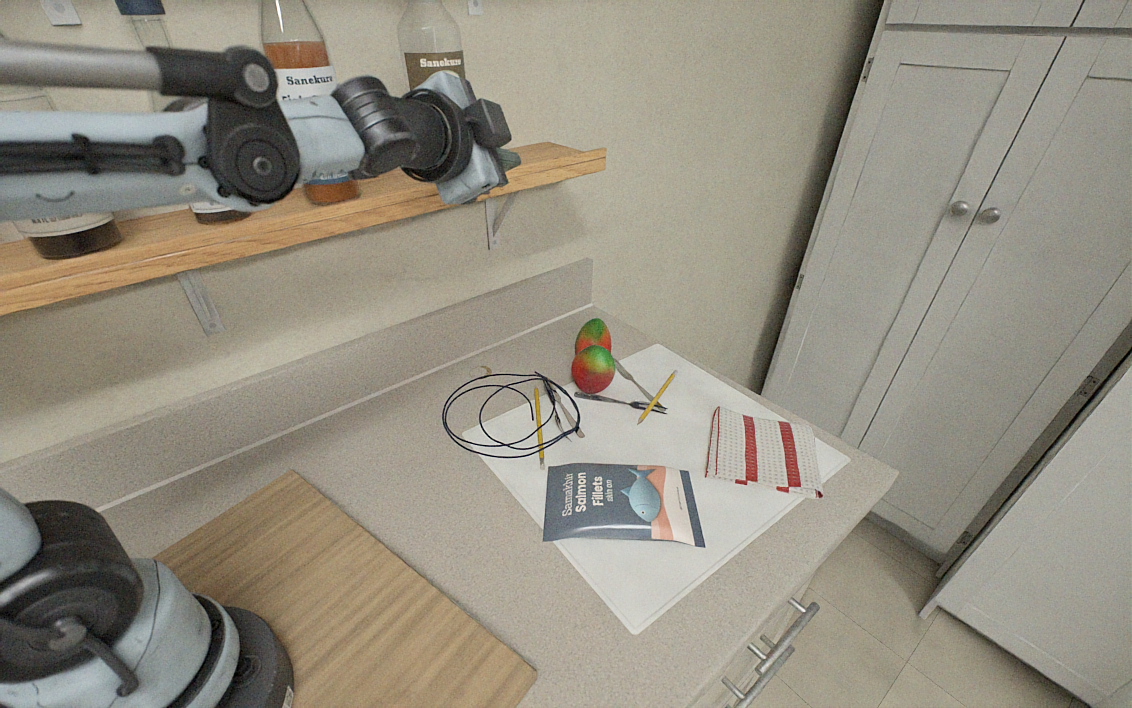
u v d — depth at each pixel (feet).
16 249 1.552
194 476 2.237
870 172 4.096
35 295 1.367
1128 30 2.865
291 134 0.912
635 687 1.534
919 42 3.534
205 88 0.754
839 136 4.702
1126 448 3.140
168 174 0.841
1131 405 3.028
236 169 0.866
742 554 1.900
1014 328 3.759
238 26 1.713
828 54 3.972
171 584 1.162
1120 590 3.446
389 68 2.063
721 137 3.617
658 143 3.244
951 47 3.416
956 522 4.618
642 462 2.275
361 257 2.360
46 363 1.811
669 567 1.852
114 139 0.783
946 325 4.073
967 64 3.388
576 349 2.777
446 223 2.556
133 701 1.069
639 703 1.499
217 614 1.322
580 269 3.241
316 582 1.757
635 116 3.015
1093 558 3.495
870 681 4.326
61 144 0.722
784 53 3.622
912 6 3.489
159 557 1.841
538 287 3.081
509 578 1.828
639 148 3.159
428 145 1.255
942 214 3.832
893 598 4.922
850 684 4.308
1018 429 3.964
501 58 2.337
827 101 4.285
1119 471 3.208
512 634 1.666
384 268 2.458
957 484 4.507
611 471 2.111
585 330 2.764
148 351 1.994
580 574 1.839
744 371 5.902
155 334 1.982
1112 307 3.297
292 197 1.947
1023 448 3.987
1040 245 3.471
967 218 3.704
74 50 0.644
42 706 0.969
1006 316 3.769
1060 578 3.700
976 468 4.335
